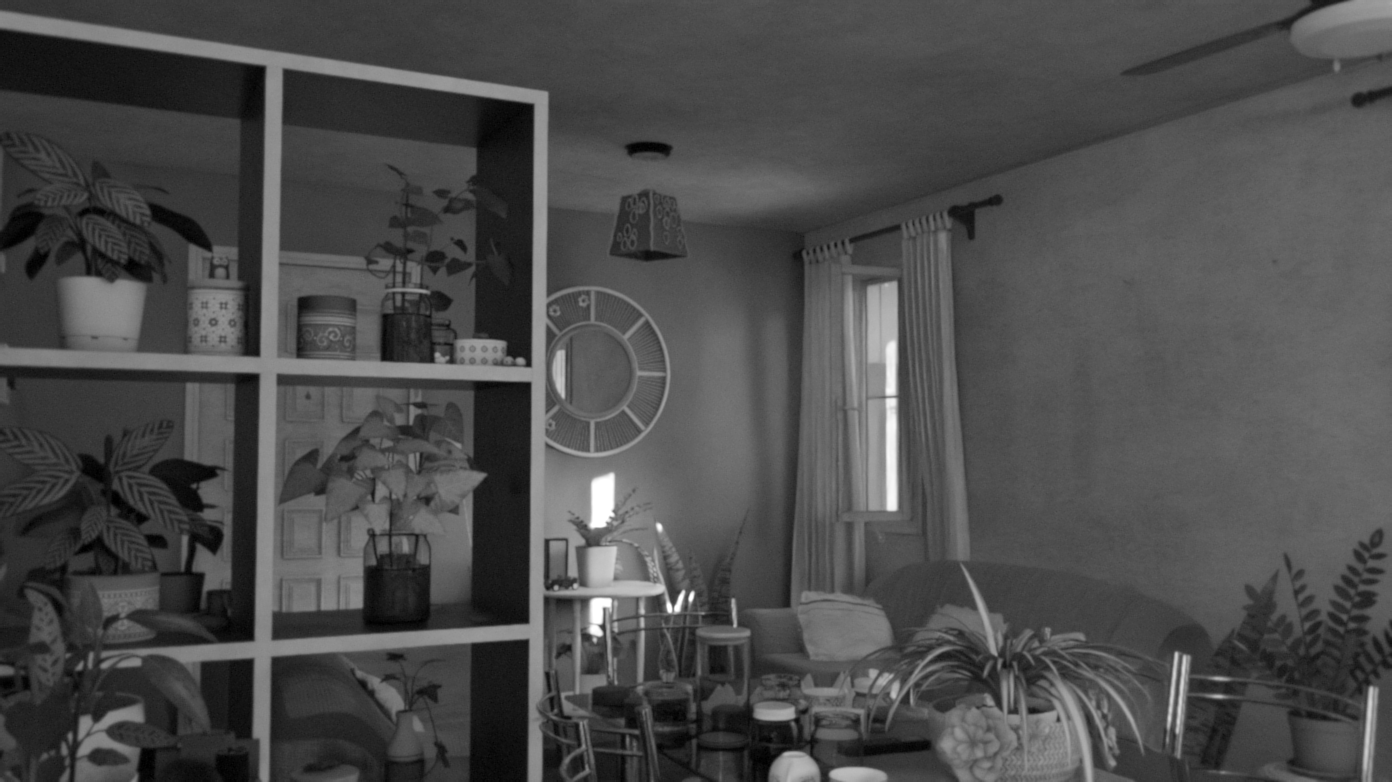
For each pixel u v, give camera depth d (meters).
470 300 5.598
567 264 5.824
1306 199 3.801
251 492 2.054
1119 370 4.470
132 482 1.984
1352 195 3.664
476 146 2.538
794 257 6.310
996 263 5.087
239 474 2.214
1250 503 3.956
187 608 2.165
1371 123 3.615
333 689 2.705
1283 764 3.430
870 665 4.792
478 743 2.440
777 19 3.295
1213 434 4.092
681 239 4.638
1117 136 4.488
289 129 4.421
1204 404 4.128
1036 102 4.060
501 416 2.358
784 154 4.769
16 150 1.932
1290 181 3.854
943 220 5.231
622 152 4.744
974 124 4.331
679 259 6.102
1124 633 4.042
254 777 1.630
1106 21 3.303
